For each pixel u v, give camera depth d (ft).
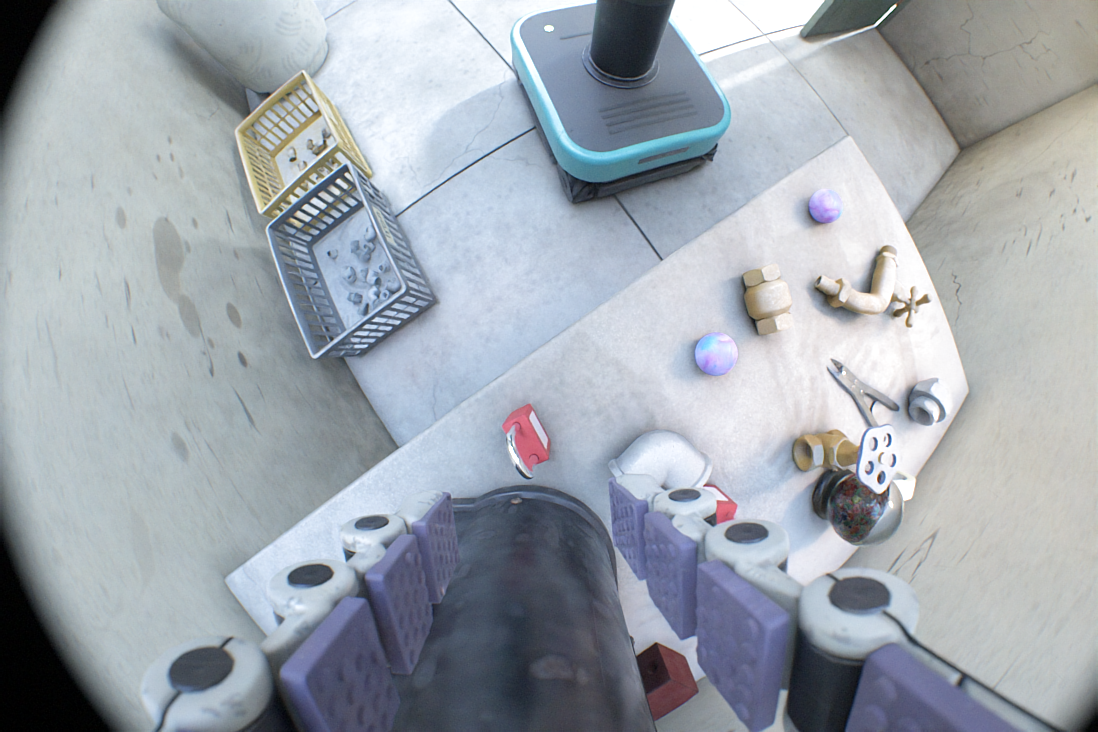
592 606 0.462
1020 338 1.000
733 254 0.971
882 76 3.754
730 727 0.637
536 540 0.601
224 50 1.621
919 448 1.032
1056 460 0.524
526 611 0.394
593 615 0.440
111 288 0.680
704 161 2.978
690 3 3.368
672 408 0.921
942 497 0.859
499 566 0.500
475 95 2.969
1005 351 1.047
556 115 2.226
